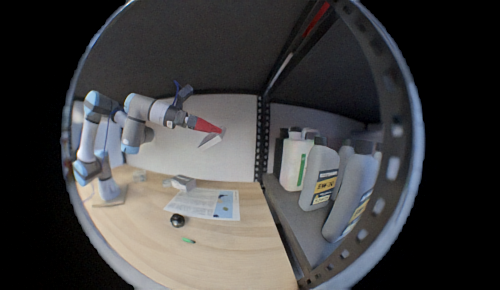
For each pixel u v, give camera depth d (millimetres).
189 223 245
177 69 301
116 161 588
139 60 170
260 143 585
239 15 112
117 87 243
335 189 259
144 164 600
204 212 313
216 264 124
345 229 94
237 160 614
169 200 335
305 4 52
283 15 98
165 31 113
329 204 245
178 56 228
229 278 89
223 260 138
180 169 610
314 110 600
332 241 102
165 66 260
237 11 101
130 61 149
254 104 589
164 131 586
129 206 201
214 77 407
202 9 84
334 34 78
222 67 331
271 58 264
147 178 461
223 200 403
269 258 143
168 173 611
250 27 147
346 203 110
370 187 87
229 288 62
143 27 65
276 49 218
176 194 390
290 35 149
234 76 403
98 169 123
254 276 95
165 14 64
